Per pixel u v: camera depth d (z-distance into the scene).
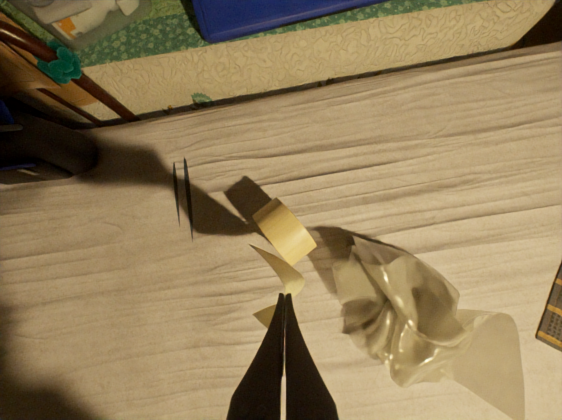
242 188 0.366
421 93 0.376
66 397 0.320
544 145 0.347
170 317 0.340
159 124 0.401
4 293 0.336
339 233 0.343
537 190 0.335
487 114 0.362
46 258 0.353
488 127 0.358
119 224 0.369
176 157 0.392
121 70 0.399
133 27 0.410
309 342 0.320
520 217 0.330
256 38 0.385
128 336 0.336
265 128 0.385
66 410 0.317
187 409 0.317
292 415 0.081
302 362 0.102
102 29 0.414
